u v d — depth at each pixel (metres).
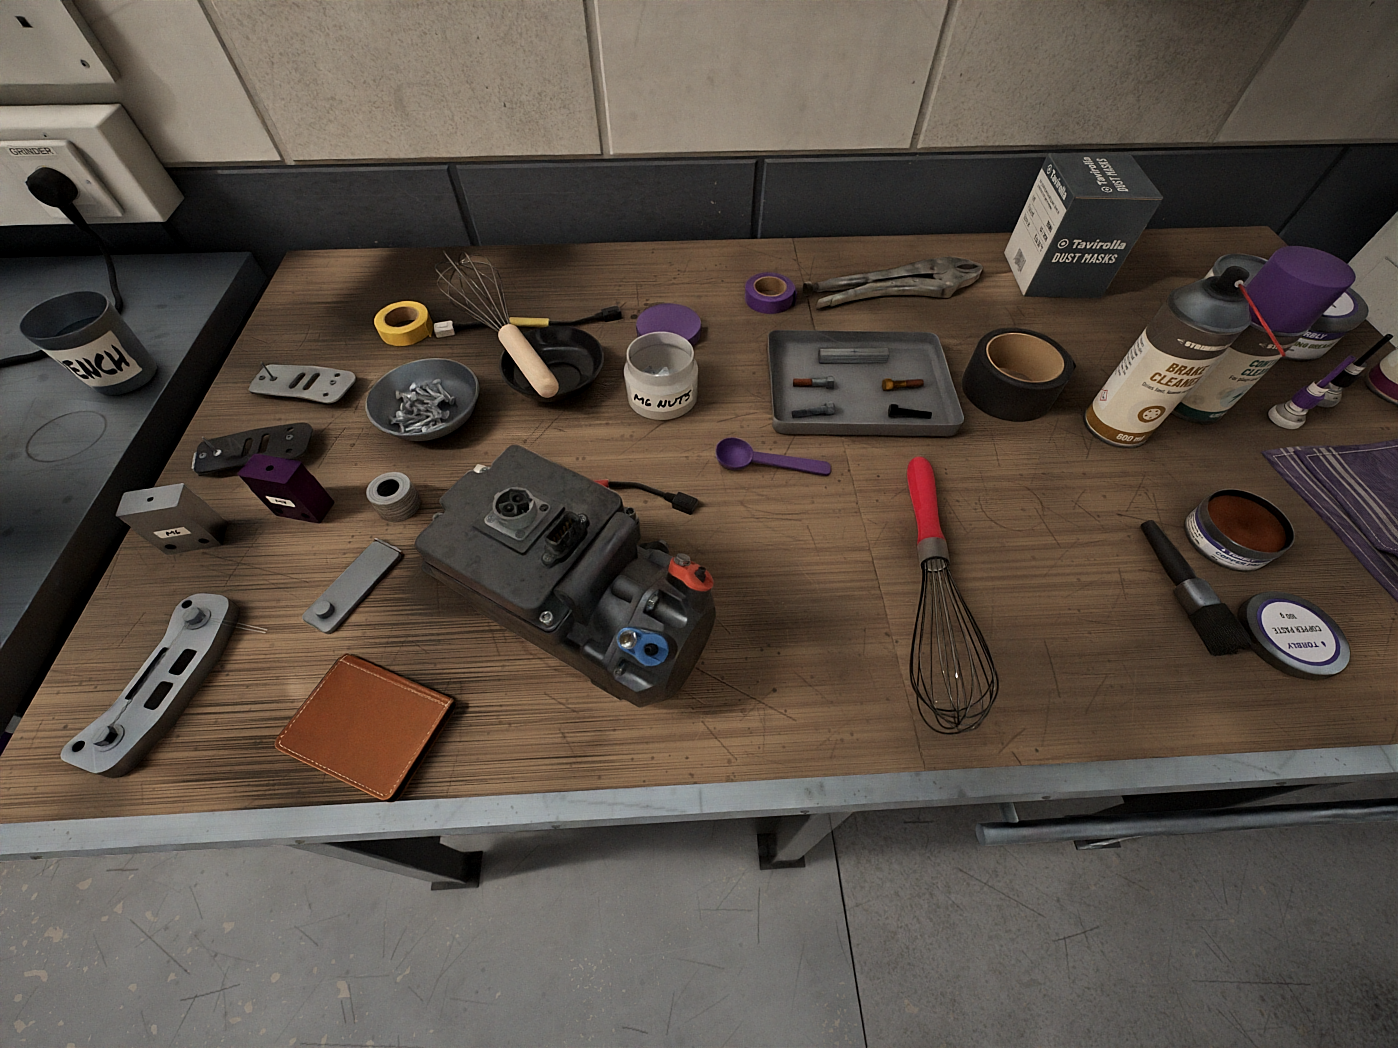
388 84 0.713
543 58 0.701
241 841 0.438
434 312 0.773
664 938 1.151
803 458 0.630
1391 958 1.140
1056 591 0.552
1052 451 0.647
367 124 0.745
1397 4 0.703
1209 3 0.693
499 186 0.814
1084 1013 1.092
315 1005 1.091
